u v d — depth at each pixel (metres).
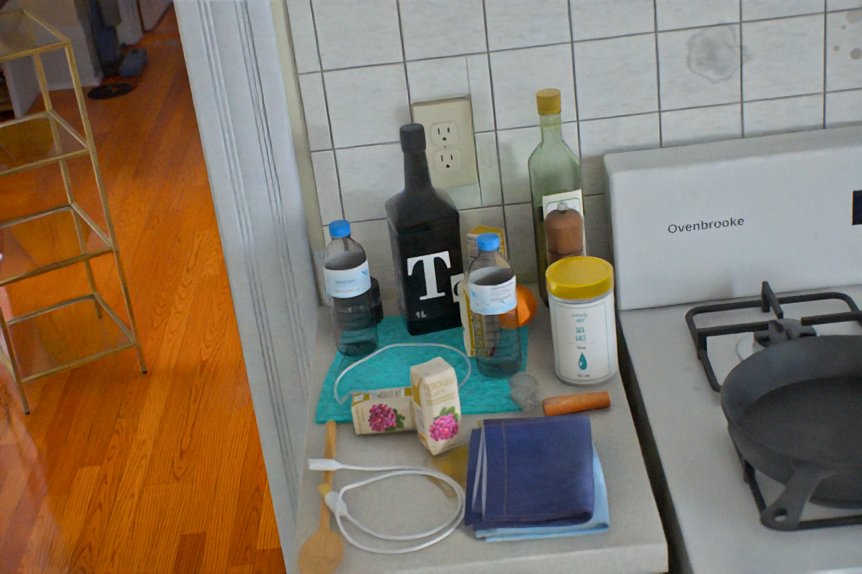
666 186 1.839
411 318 1.858
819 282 1.906
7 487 3.358
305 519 1.549
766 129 1.912
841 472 1.411
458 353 1.821
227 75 1.852
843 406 1.576
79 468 3.395
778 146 1.848
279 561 2.988
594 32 1.848
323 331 1.923
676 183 1.838
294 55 1.857
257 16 1.814
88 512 3.228
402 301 1.872
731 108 1.898
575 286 1.662
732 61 1.869
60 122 3.692
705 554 1.454
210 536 3.094
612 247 1.894
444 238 1.818
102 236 3.681
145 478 3.327
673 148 1.882
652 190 1.841
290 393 2.067
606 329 1.699
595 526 1.475
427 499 1.556
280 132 1.884
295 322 2.016
